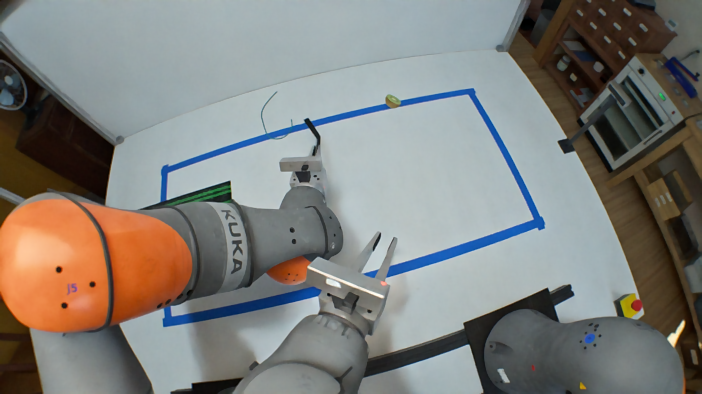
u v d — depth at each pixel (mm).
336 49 952
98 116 792
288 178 865
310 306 723
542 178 866
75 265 135
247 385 192
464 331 659
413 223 810
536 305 671
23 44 397
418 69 1047
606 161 1803
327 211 505
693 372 1182
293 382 197
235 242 330
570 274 743
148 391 227
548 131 942
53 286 119
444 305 723
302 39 868
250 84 981
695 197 1356
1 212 954
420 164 882
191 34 696
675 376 210
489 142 917
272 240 383
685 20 996
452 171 873
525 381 481
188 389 606
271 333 693
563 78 2138
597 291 718
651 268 1541
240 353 669
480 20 949
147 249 200
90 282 143
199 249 273
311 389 196
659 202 1419
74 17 446
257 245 363
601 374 267
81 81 631
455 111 965
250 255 345
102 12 487
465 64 1066
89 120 759
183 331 683
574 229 797
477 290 736
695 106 1081
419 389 639
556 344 392
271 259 383
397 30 933
